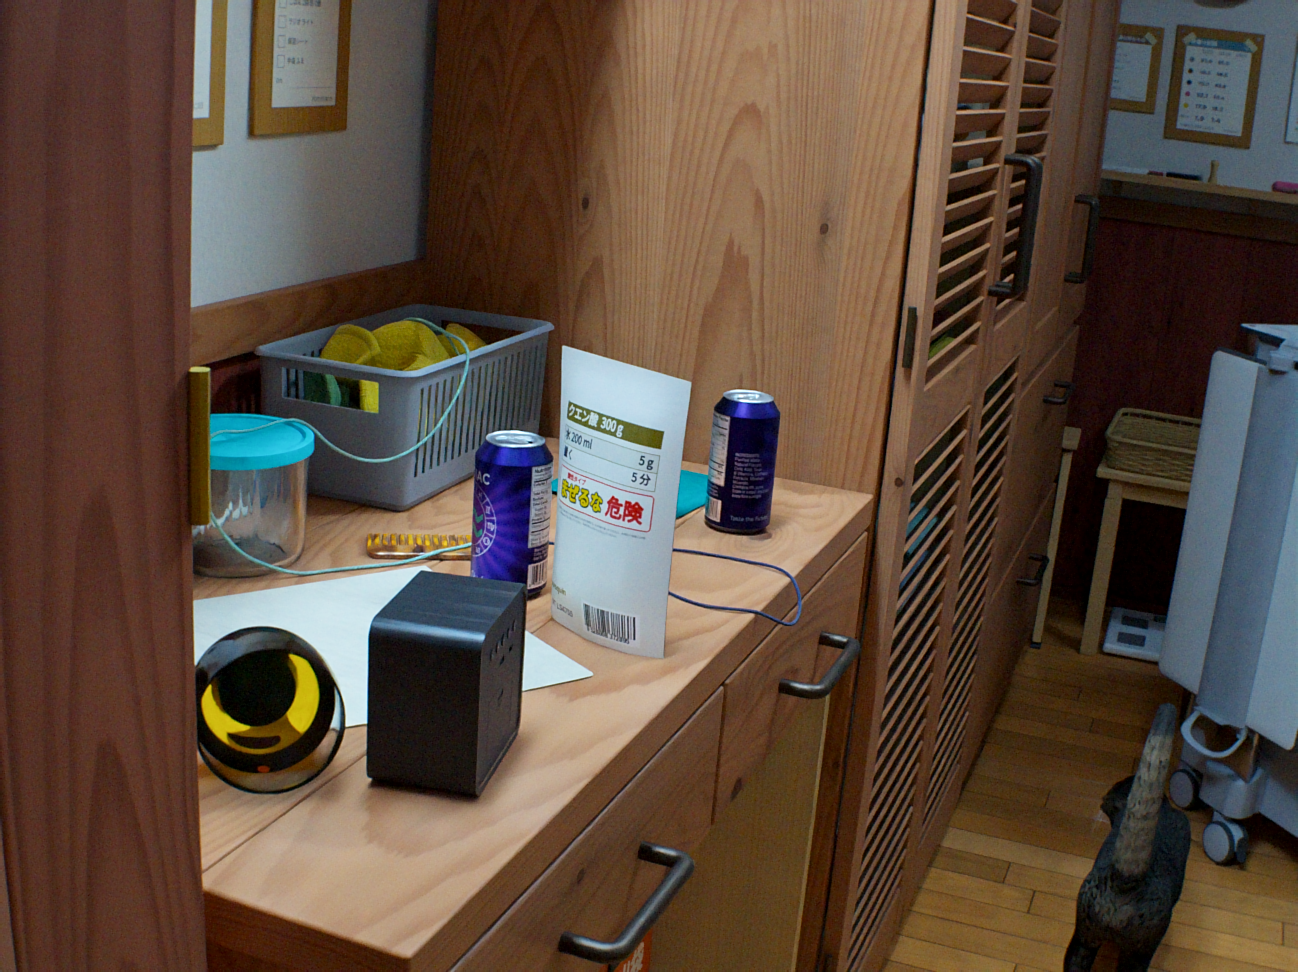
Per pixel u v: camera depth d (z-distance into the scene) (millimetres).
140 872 582
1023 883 2410
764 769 1628
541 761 915
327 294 1487
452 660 834
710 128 1503
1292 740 2295
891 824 1908
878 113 1438
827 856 1649
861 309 1491
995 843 2533
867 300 1486
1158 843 2040
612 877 966
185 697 593
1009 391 2268
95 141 490
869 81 1434
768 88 1471
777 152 1484
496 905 797
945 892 2370
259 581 1166
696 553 1307
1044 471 2901
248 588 1150
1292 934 2290
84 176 489
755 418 1335
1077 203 2667
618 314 1587
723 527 1366
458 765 851
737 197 1510
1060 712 3078
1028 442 2553
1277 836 2605
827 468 1543
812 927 1677
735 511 1359
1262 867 2495
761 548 1337
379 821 829
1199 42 3327
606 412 1073
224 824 810
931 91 1426
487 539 1155
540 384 1581
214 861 774
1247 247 3397
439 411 1376
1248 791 2458
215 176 1316
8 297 466
